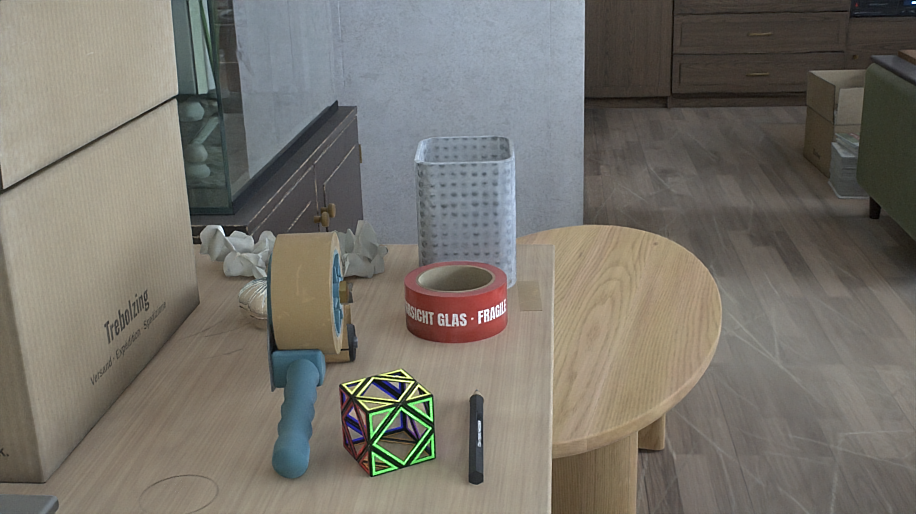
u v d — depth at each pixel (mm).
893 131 3413
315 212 2003
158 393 972
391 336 1080
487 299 1053
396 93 3493
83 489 818
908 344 2808
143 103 1007
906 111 3285
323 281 871
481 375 987
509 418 905
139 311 1011
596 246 2322
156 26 1034
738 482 2193
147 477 832
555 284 2110
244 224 1566
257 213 1619
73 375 873
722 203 4084
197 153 1746
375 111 3517
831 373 2659
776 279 3294
